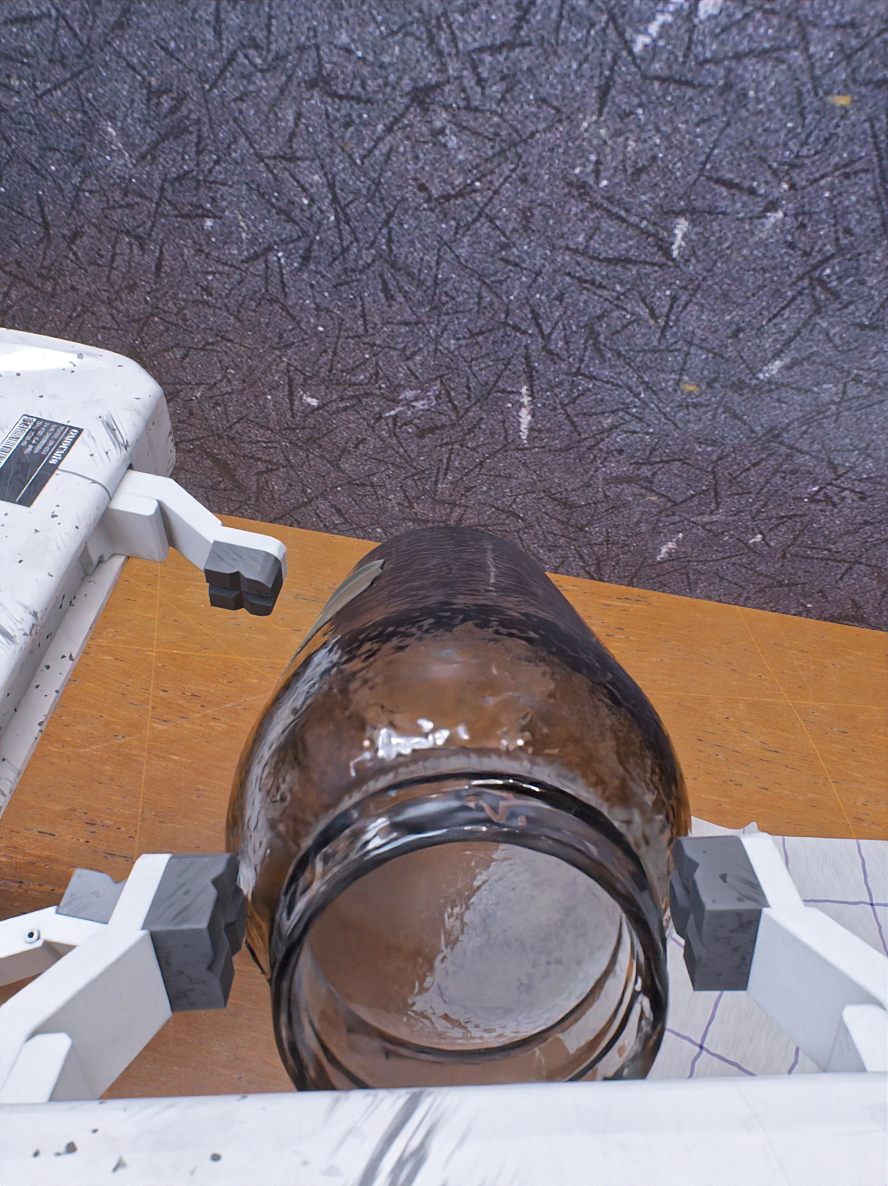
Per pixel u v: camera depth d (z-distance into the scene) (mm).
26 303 593
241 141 461
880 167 395
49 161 500
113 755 595
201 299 553
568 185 437
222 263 527
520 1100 88
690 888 132
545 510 630
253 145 461
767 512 579
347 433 617
